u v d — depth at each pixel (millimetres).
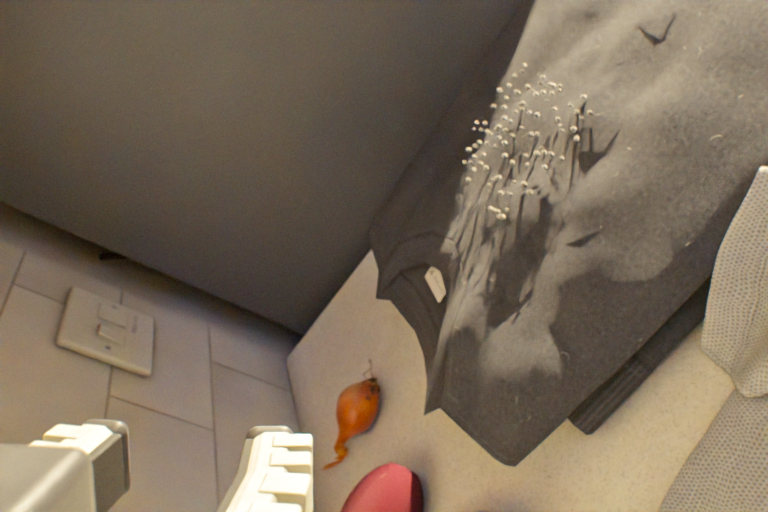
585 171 426
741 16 387
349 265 776
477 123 537
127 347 610
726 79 378
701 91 384
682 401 373
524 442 397
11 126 611
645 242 376
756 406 332
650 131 394
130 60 609
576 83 489
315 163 704
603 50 475
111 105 625
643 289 369
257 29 624
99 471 179
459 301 480
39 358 543
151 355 623
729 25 389
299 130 682
